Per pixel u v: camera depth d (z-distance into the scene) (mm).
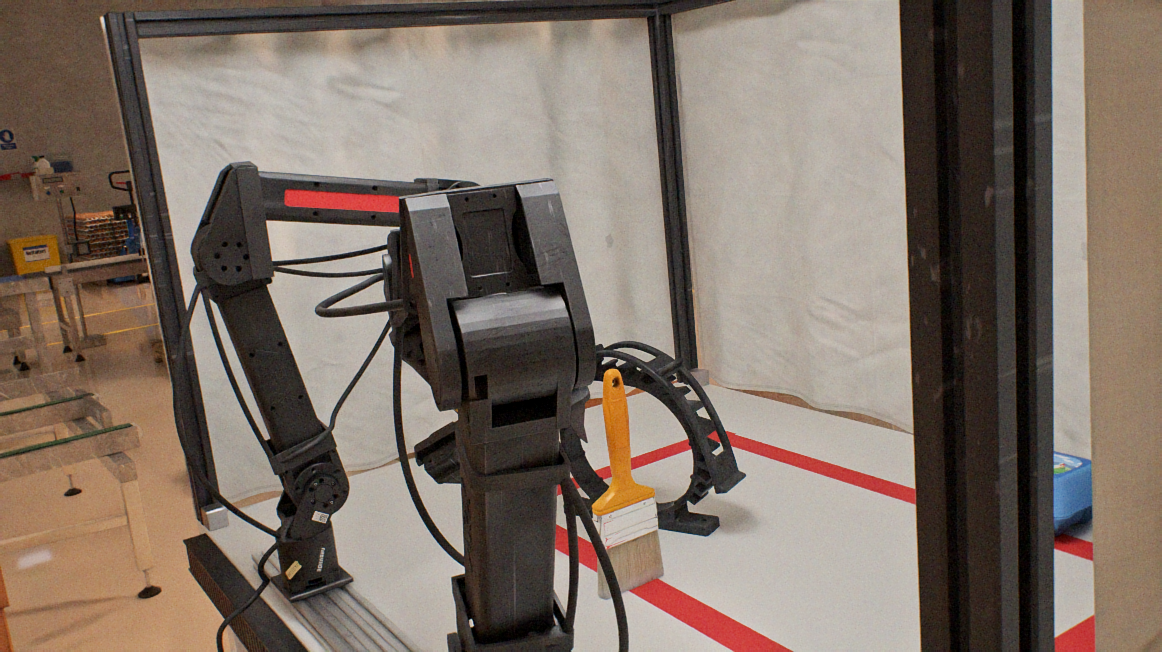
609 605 1029
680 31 1719
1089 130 249
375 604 1083
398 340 744
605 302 1747
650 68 1734
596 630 982
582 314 543
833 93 1458
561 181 1681
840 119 1459
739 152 1650
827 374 1572
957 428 307
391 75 1486
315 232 1455
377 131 1493
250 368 1021
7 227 13078
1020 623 316
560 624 690
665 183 1750
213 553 1272
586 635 974
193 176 1355
